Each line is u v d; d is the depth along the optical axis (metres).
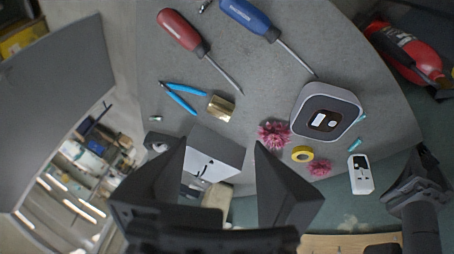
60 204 2.868
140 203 0.057
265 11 0.156
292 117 0.248
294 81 0.222
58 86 0.915
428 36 0.201
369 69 0.156
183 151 0.126
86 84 1.252
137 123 2.522
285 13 0.150
